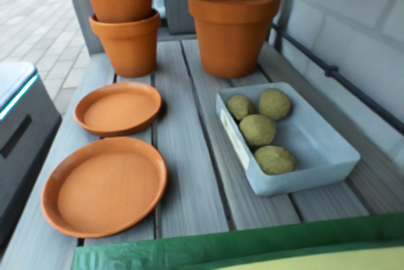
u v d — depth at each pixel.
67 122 0.438
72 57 1.305
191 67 0.593
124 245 0.211
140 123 0.393
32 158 0.599
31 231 0.281
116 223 0.280
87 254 0.206
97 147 0.362
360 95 0.423
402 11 0.351
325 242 0.210
